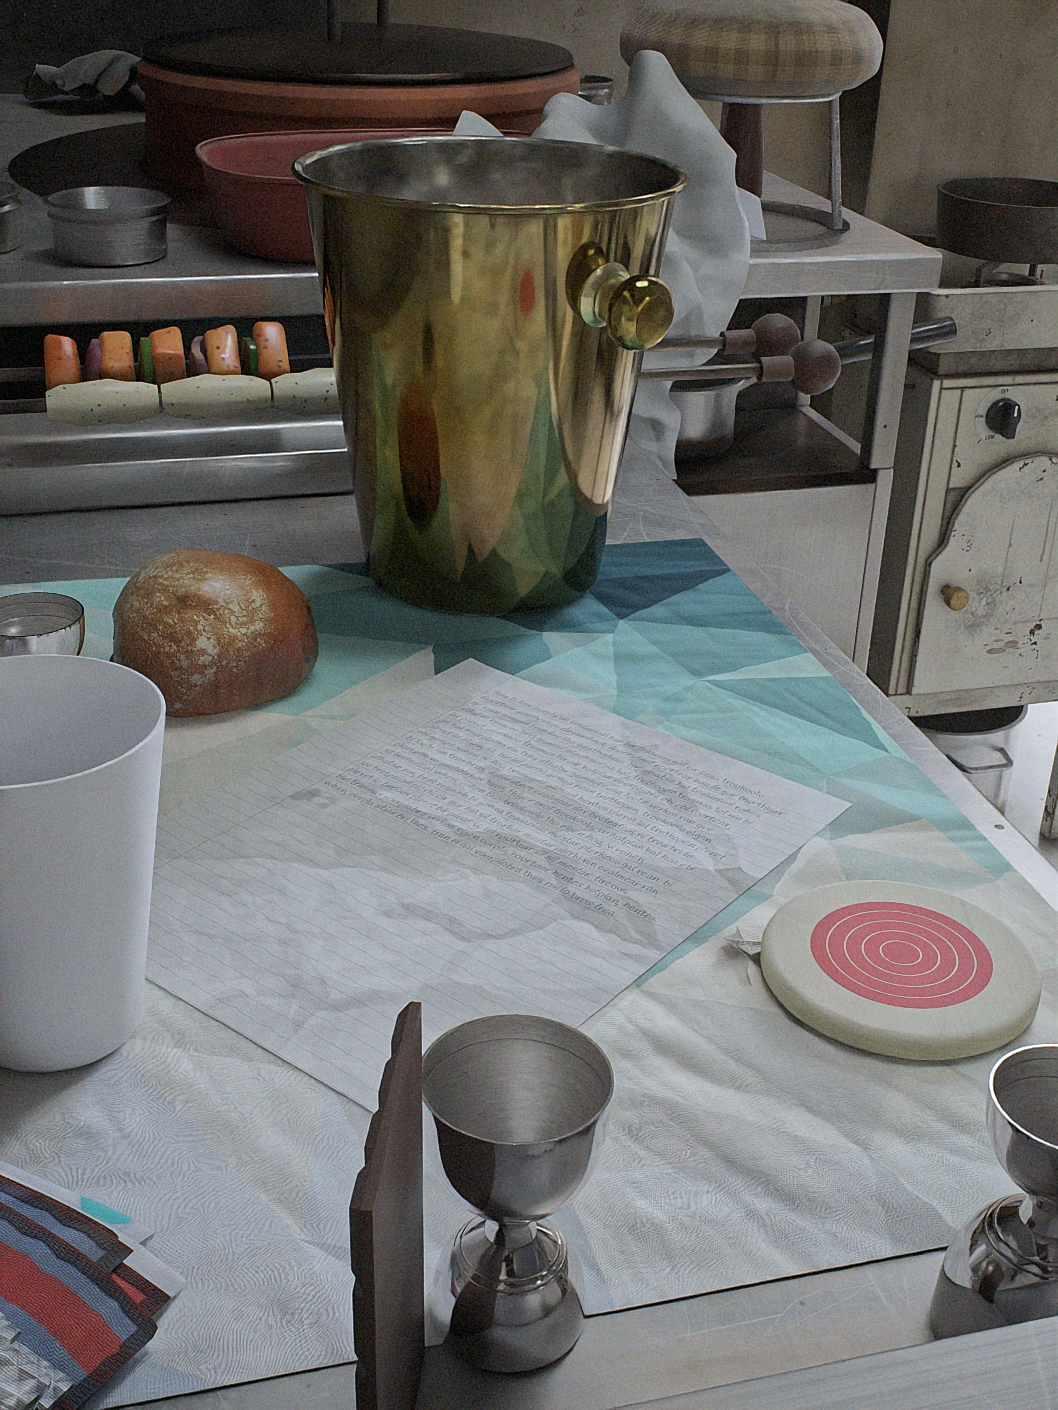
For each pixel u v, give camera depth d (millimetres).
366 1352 363
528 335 799
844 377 2124
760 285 1242
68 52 1880
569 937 635
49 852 504
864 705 817
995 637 2079
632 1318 474
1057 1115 459
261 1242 494
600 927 641
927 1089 564
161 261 1170
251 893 655
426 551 871
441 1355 461
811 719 800
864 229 1337
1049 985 617
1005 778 2245
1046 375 1943
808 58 1185
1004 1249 451
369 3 1939
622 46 1257
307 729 776
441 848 687
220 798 717
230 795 720
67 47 1877
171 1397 446
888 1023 578
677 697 816
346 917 642
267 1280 481
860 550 1384
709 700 814
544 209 760
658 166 878
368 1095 552
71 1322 449
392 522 874
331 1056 569
